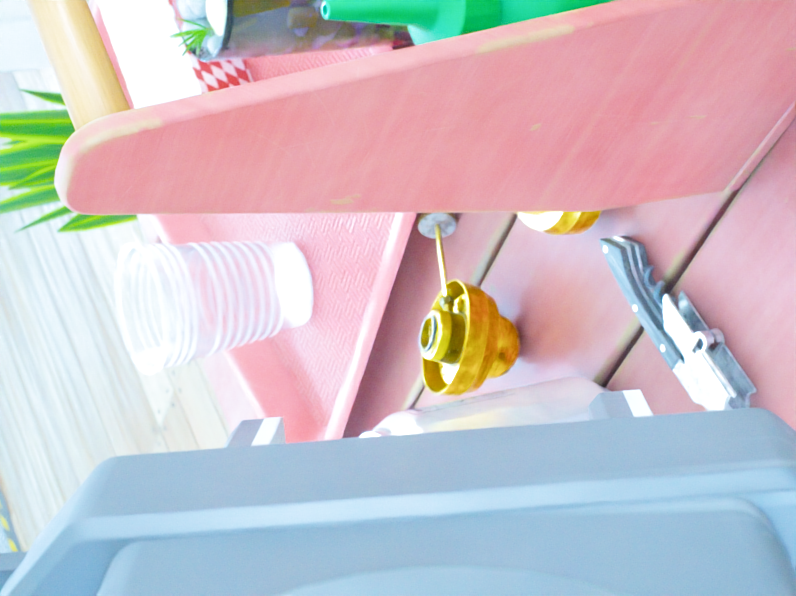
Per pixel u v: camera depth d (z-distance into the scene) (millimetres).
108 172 500
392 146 551
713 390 699
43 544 217
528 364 843
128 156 497
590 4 591
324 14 574
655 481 205
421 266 921
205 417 3201
